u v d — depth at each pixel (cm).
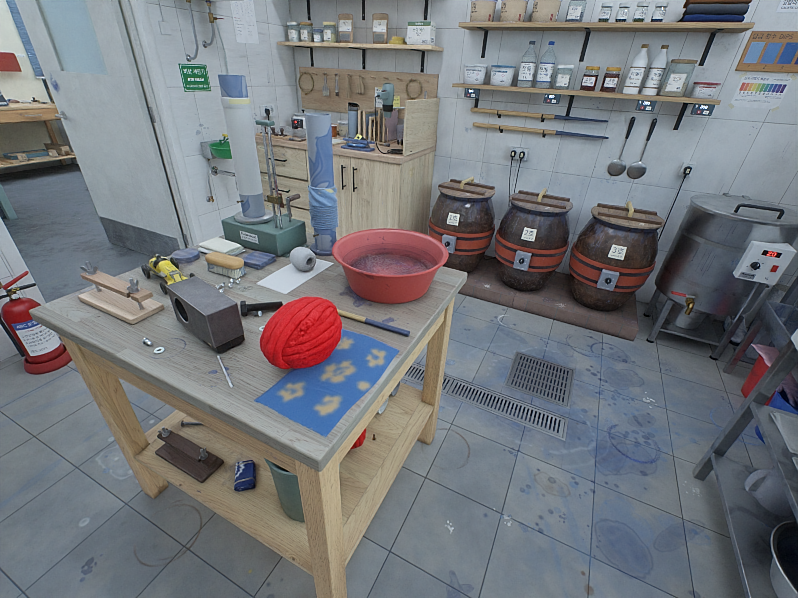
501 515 136.2
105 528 126.3
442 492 142.5
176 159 242.7
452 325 237.3
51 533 124.2
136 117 234.2
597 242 221.5
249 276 114.2
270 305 97.5
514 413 182.6
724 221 186.1
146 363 79.7
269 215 132.2
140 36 209.9
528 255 234.2
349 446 81.2
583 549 127.5
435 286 114.2
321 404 72.2
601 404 185.1
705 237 194.5
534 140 256.8
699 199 203.4
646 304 271.2
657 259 256.1
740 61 196.3
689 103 200.0
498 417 175.1
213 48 245.3
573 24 204.3
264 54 281.2
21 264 187.3
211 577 115.6
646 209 245.8
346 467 123.0
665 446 165.3
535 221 230.8
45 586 111.8
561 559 124.5
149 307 94.8
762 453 164.5
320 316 76.0
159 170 248.5
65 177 480.1
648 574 121.9
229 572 117.0
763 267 180.9
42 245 308.5
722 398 192.6
